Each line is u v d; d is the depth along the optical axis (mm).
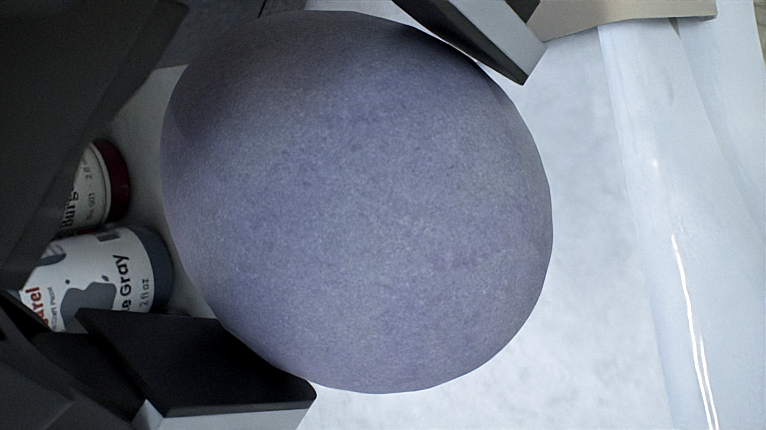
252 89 120
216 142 120
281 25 131
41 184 73
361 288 111
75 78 70
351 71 117
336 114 113
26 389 77
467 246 112
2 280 77
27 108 68
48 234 78
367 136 112
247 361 135
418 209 110
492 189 115
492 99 124
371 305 112
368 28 126
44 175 73
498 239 114
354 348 116
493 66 129
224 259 118
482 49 115
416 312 112
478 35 111
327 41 123
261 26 134
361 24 127
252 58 125
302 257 112
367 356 117
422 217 110
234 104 120
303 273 112
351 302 112
